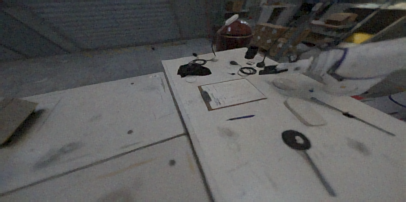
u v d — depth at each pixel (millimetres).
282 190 230
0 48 2074
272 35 2100
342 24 2144
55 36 2179
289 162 267
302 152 284
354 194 223
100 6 1983
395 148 287
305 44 2742
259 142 304
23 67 2079
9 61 2289
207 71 568
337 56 259
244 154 282
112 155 277
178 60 695
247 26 835
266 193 227
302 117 342
